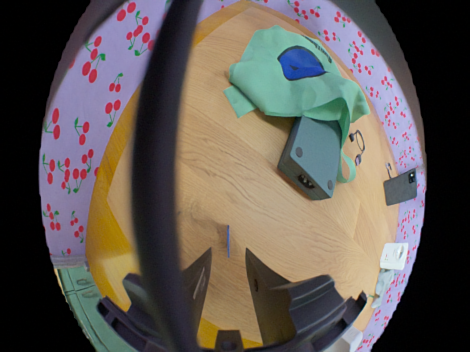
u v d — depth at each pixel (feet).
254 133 0.565
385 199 0.517
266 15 0.838
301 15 0.779
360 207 0.511
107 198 0.482
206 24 0.762
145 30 0.423
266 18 0.818
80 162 0.326
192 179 0.521
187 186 0.516
